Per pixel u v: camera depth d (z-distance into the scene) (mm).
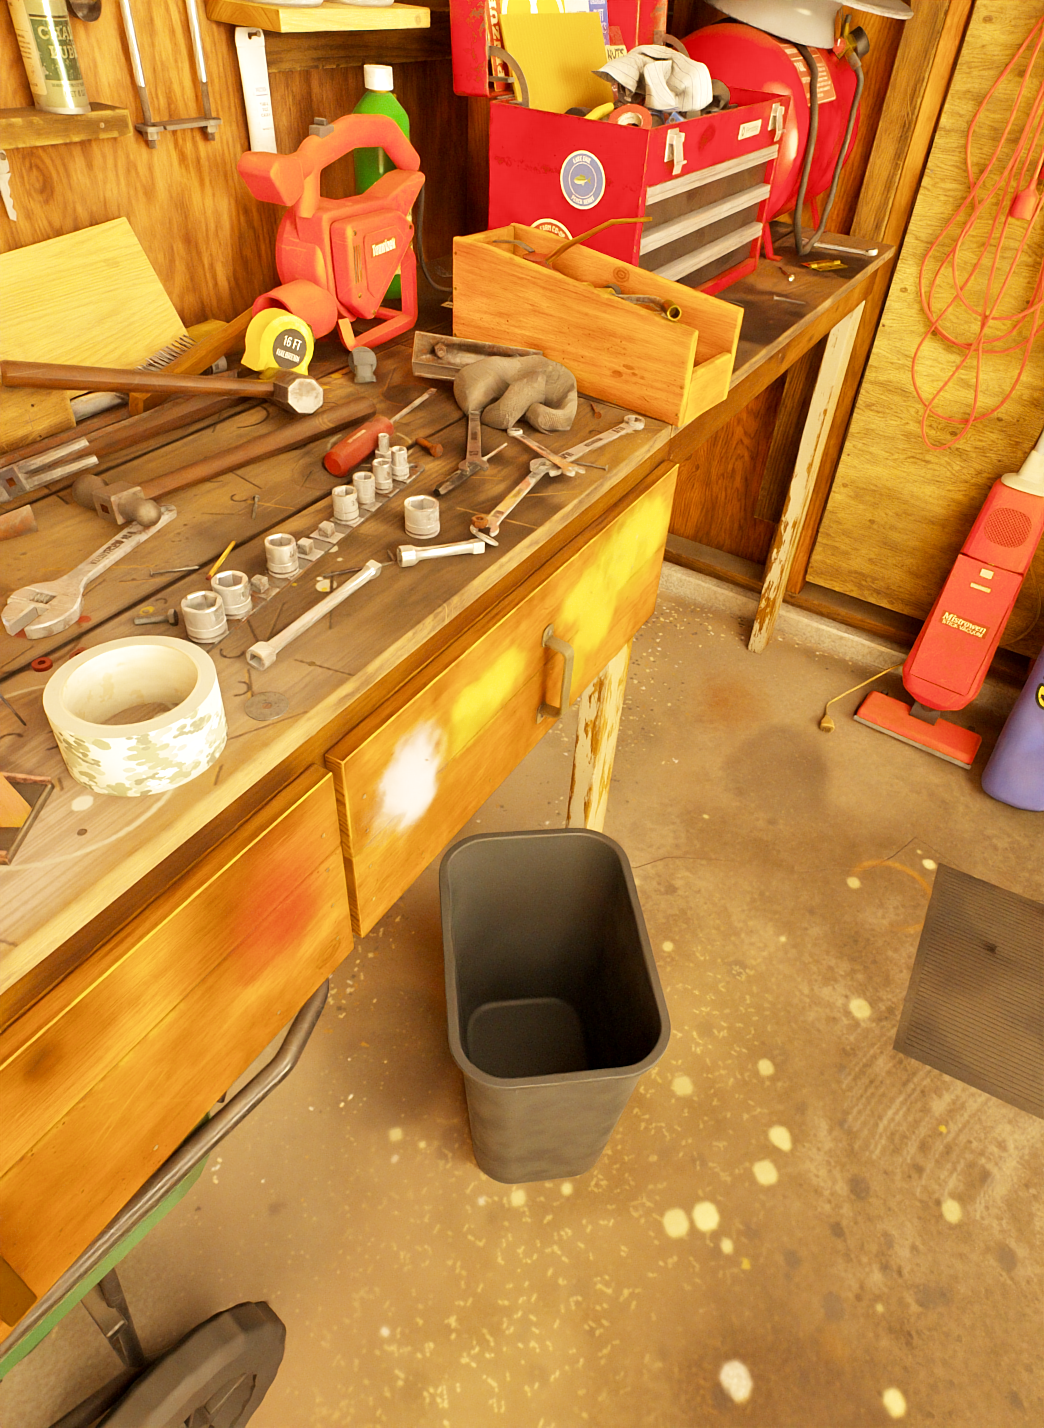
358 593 724
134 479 836
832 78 1578
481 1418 1082
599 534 957
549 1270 1206
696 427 1169
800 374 1983
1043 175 1596
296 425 893
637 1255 1228
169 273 1047
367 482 801
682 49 1423
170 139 988
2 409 811
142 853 514
